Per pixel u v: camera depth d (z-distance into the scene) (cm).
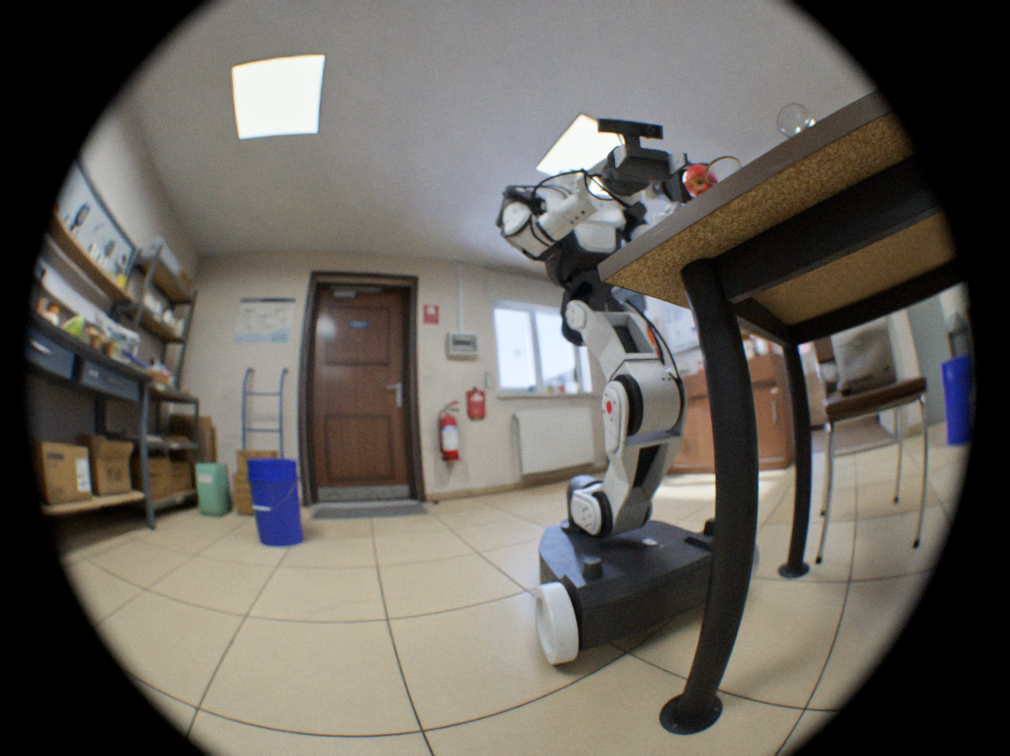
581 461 310.0
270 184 150.0
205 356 183.8
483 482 275.3
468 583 92.5
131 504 64.3
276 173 142.6
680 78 92.4
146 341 116.4
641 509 71.1
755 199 18.0
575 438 312.6
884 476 47.7
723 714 14.4
